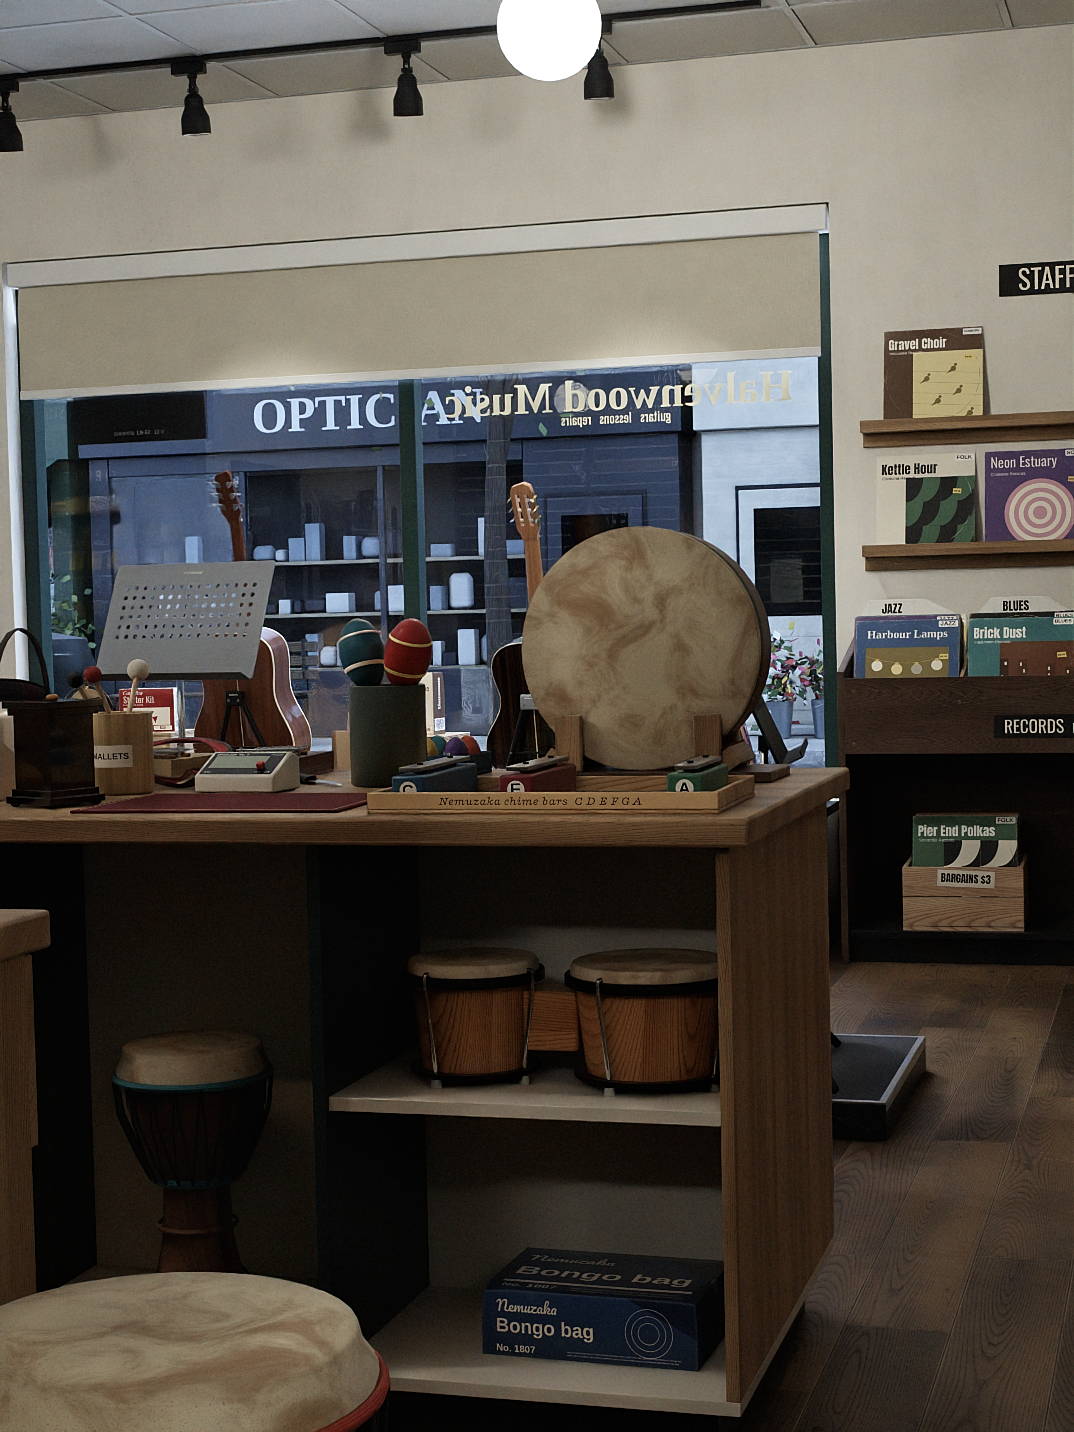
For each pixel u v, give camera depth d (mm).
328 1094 2950
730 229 7439
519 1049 3006
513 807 2868
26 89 7645
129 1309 1634
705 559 3311
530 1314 2993
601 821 2786
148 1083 3066
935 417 7193
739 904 2832
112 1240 3471
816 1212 3382
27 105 7882
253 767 3322
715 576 3308
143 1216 3454
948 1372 3218
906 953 6879
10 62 7273
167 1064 3064
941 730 6763
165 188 7975
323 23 6887
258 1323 1595
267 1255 3400
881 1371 3229
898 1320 3456
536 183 7601
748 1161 2872
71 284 8143
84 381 8140
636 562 3340
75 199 8073
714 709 3320
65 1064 3390
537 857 3249
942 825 6966
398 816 2878
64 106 7912
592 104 7533
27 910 1870
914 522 7265
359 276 7833
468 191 7668
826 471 7473
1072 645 6770
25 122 8111
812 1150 3352
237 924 3385
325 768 3702
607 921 3225
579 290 7615
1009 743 6710
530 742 7324
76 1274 3416
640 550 3338
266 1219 3398
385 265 7808
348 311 7847
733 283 7469
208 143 7920
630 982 2881
